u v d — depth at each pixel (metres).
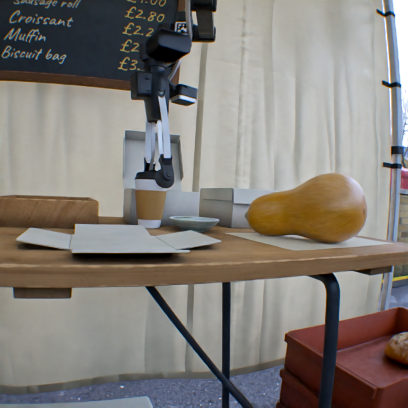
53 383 0.896
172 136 0.898
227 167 1.091
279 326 1.215
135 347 1.019
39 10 0.776
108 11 0.857
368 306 1.439
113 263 0.302
